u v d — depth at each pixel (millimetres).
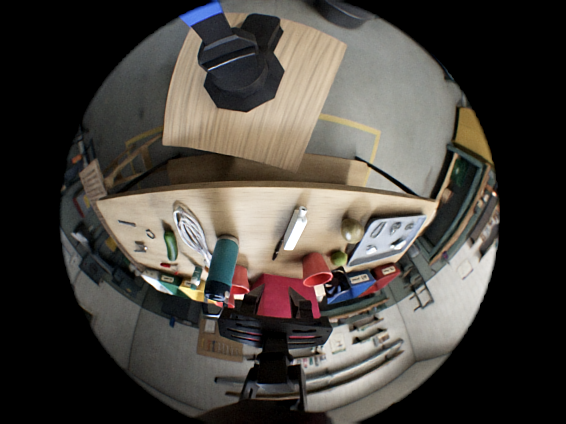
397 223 414
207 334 1699
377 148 1008
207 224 360
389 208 367
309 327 123
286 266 516
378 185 1267
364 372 1010
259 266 506
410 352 954
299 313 155
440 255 1093
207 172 899
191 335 1596
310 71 218
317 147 1026
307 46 166
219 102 252
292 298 201
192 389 644
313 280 461
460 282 639
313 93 260
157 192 279
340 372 1082
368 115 820
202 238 373
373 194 330
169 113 241
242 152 355
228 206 328
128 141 696
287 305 461
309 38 146
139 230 360
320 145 1015
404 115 744
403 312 1805
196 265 499
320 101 274
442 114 545
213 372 1101
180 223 319
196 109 257
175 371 829
